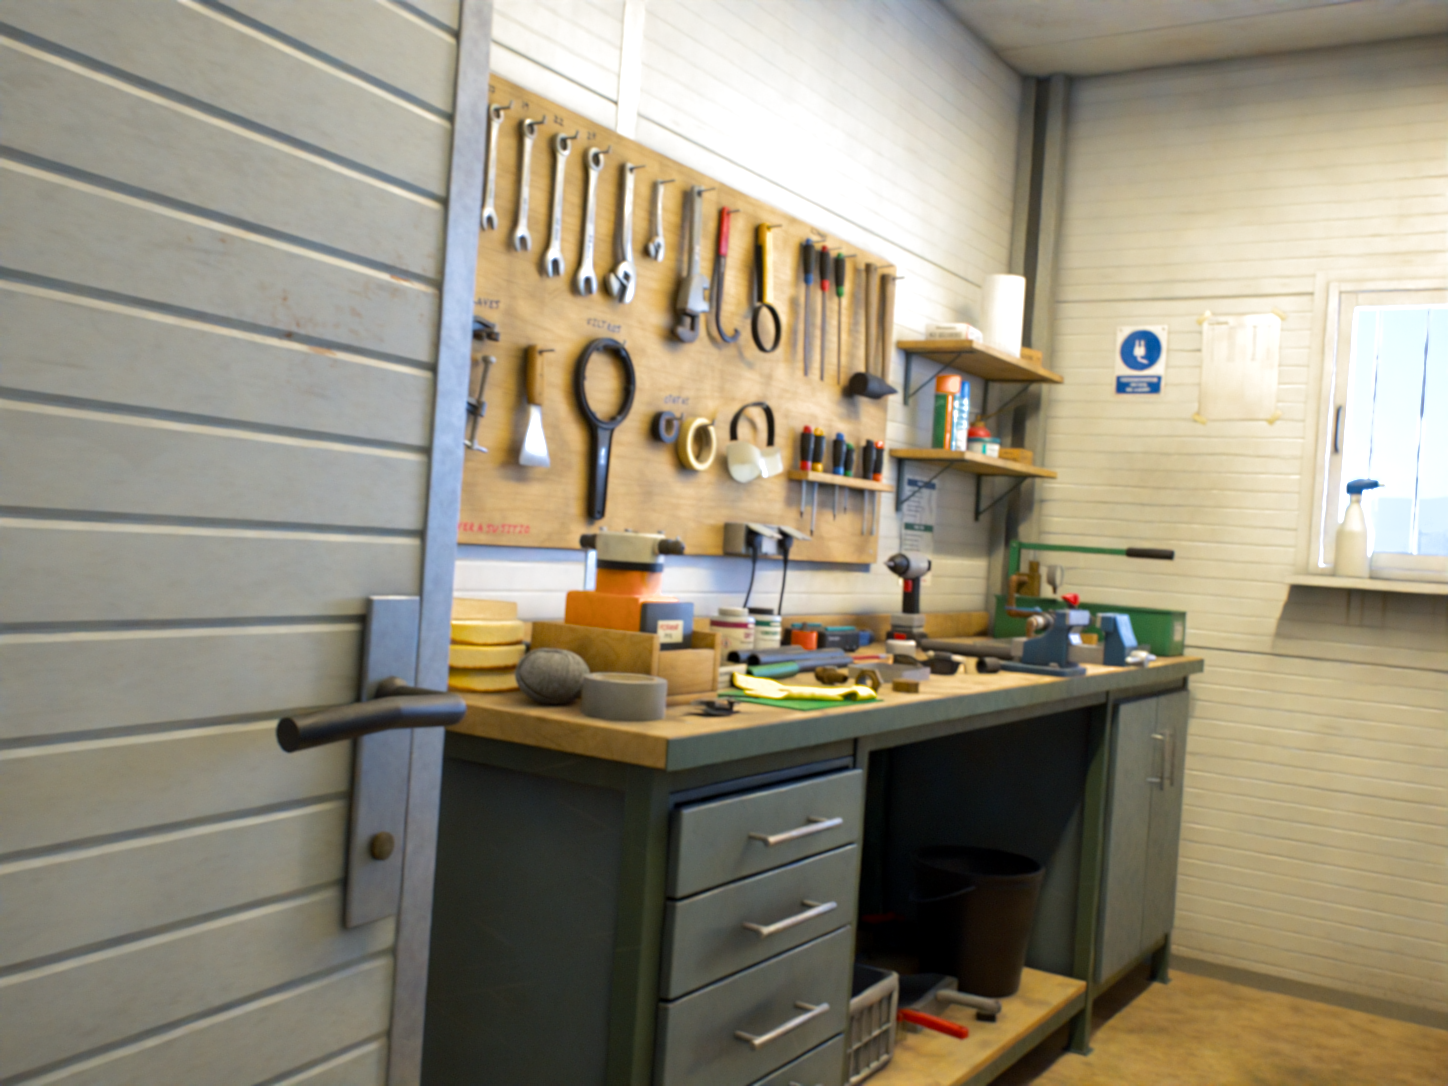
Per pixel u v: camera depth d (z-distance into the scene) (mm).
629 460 2583
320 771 760
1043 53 3970
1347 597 3705
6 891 596
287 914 745
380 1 765
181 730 675
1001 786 3362
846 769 2098
